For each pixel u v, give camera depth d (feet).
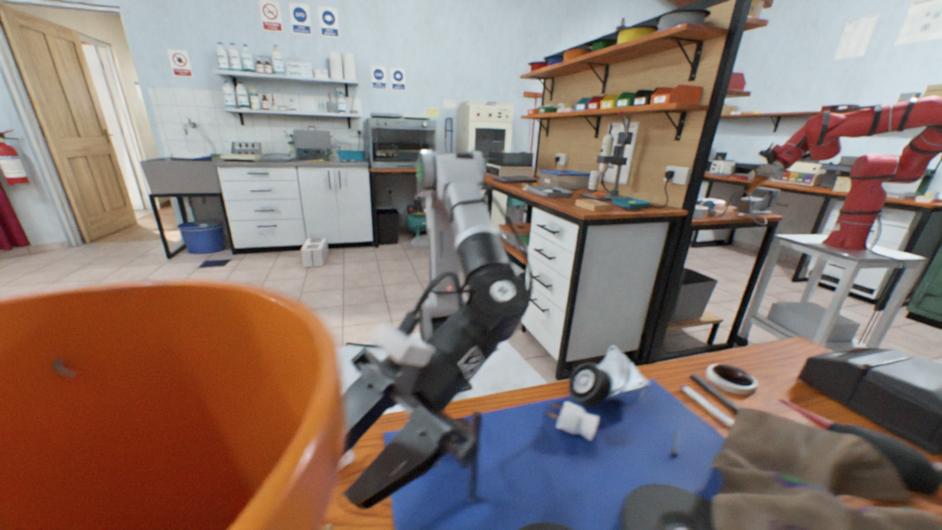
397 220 12.376
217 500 0.923
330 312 7.839
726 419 1.644
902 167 5.032
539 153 9.318
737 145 13.380
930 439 1.509
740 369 1.935
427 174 1.662
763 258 6.244
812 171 10.276
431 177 1.672
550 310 6.001
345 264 10.662
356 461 1.410
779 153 5.437
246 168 10.272
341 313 7.811
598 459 1.444
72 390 0.752
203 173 10.138
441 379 1.046
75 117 11.592
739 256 12.561
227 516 0.939
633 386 1.594
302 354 0.681
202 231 10.894
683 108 4.774
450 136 13.436
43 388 0.724
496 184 7.606
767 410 1.746
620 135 5.833
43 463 0.742
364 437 1.521
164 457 0.863
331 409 0.443
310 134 11.258
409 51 12.038
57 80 11.051
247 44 10.746
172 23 10.103
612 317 5.879
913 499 1.327
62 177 11.011
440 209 1.919
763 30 12.257
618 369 1.674
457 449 0.948
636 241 5.439
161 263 10.297
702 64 4.935
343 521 1.192
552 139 8.677
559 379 5.867
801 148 5.317
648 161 5.958
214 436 0.873
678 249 5.551
